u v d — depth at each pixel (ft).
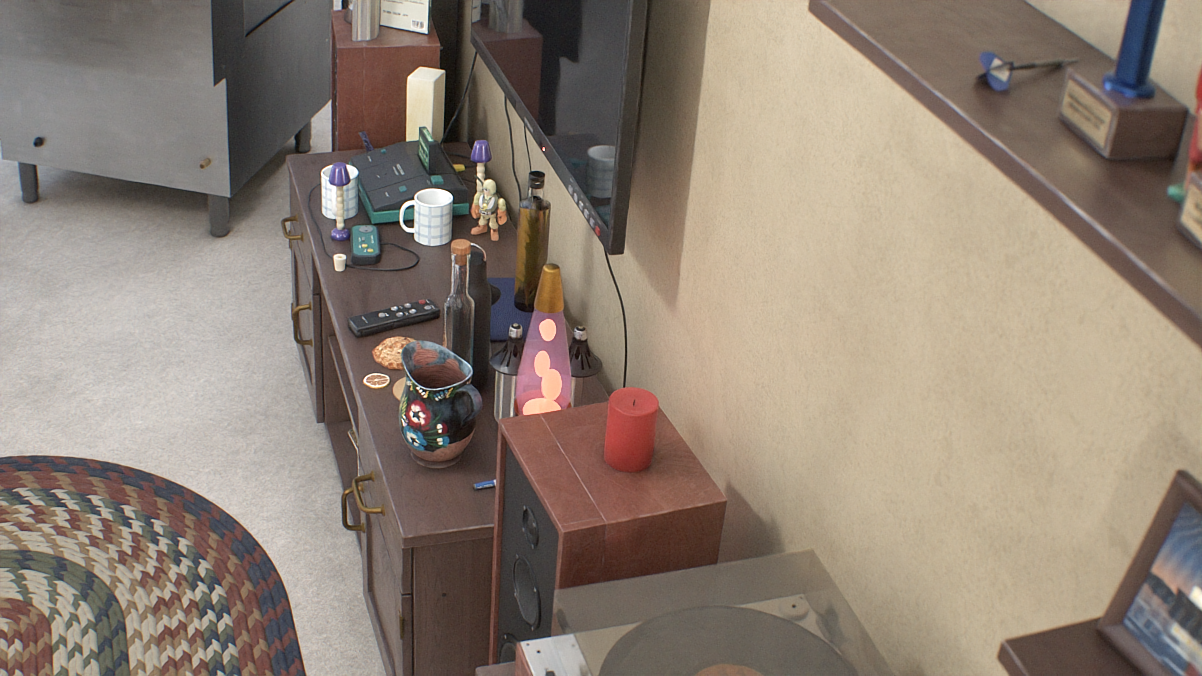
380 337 9.087
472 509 7.725
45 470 10.545
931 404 5.567
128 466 10.677
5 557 9.671
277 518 10.358
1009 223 4.923
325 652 9.253
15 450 10.729
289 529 10.267
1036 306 4.817
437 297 9.549
